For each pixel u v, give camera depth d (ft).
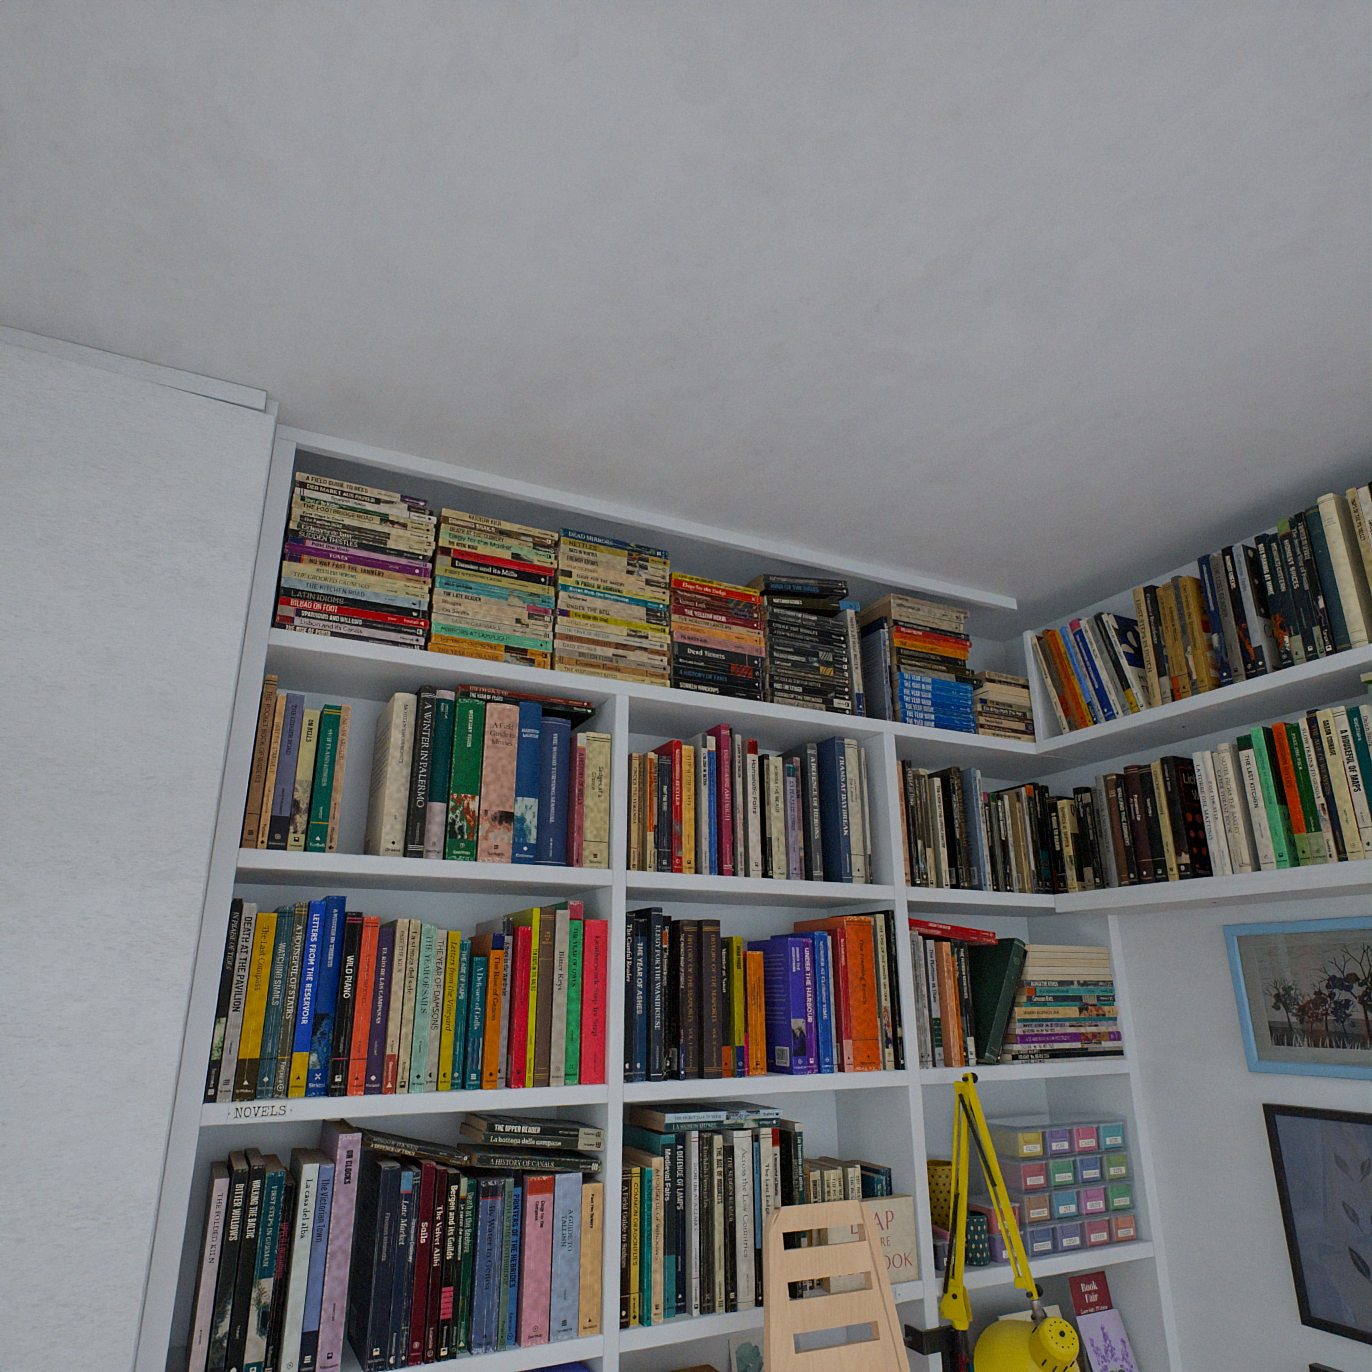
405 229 3.530
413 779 4.579
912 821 5.875
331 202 3.409
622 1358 4.903
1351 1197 4.904
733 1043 4.934
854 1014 5.305
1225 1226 5.500
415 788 4.546
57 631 3.752
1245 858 5.101
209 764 3.901
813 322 4.027
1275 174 3.304
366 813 5.084
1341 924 5.098
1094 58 2.892
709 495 5.425
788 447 4.950
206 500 4.182
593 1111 4.666
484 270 3.732
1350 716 4.743
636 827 5.064
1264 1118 5.388
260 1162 3.919
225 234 3.551
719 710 5.471
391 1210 4.006
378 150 3.199
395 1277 3.935
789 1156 4.906
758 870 5.276
